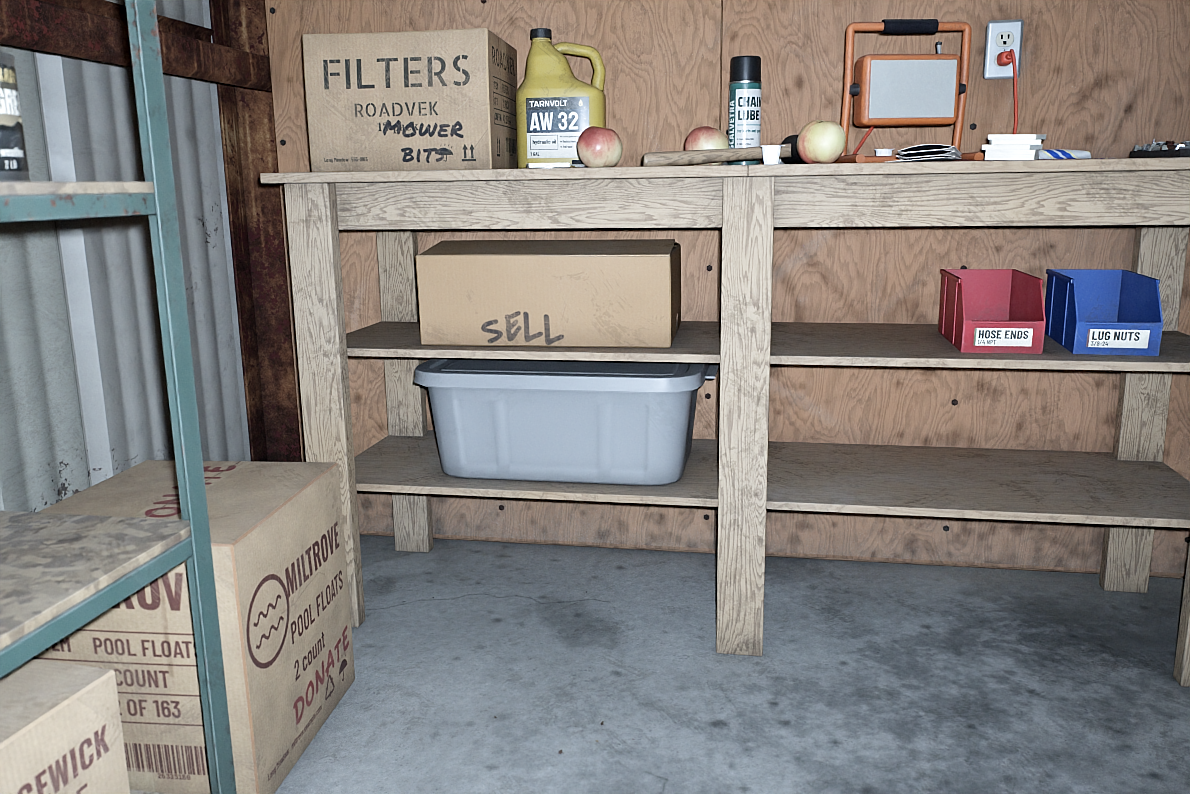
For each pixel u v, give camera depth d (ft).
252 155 8.398
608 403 6.257
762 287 5.672
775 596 7.058
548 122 6.576
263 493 5.072
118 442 7.003
